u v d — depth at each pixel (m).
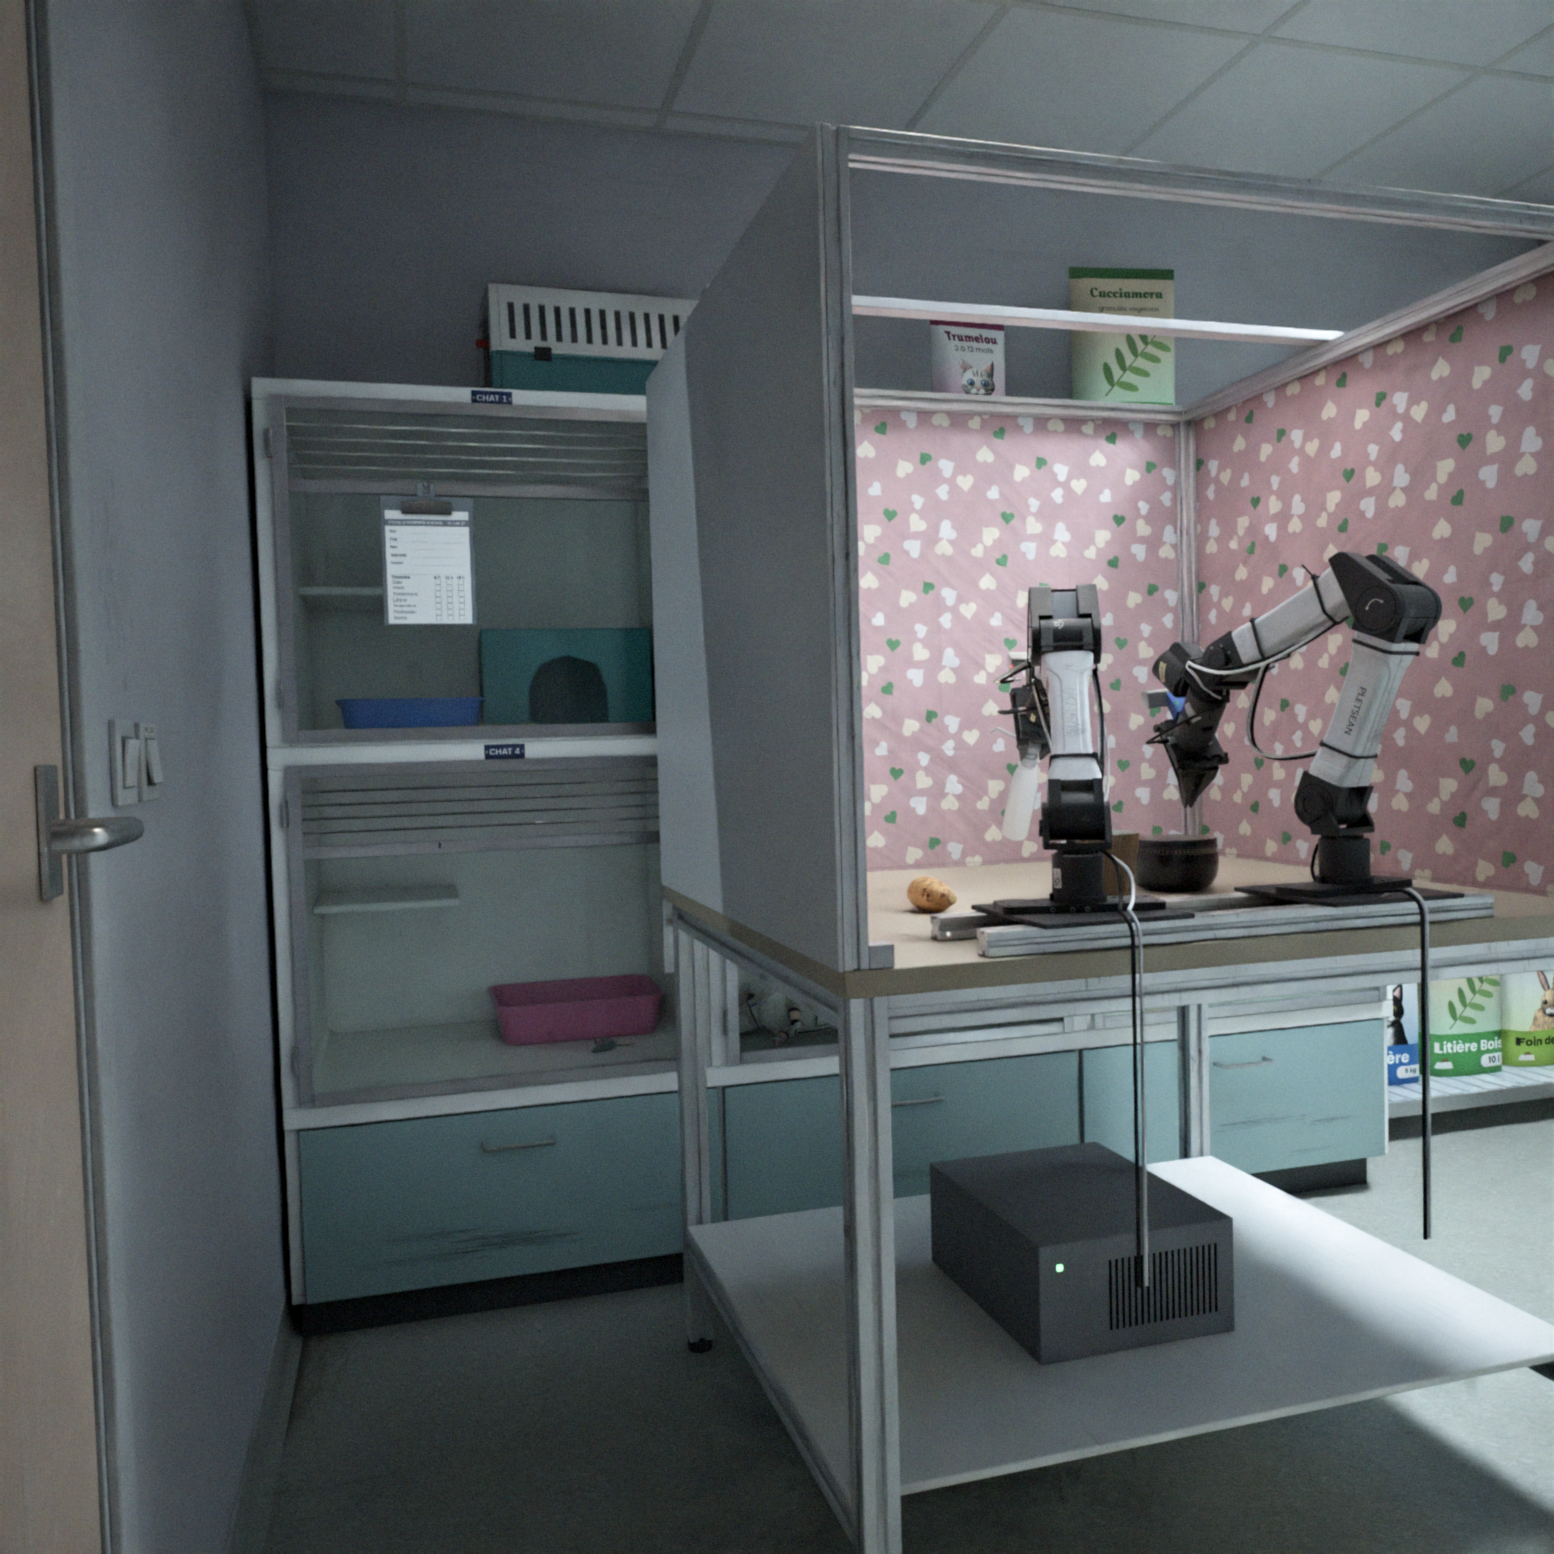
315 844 2.806
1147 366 3.074
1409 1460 1.908
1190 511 2.579
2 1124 0.831
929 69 2.857
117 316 1.264
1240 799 2.478
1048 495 2.515
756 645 1.646
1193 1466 1.909
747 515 1.664
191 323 1.726
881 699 2.429
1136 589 2.576
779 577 1.536
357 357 2.940
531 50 2.733
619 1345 2.348
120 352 1.271
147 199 1.445
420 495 2.327
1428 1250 2.669
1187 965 1.502
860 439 2.402
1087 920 1.466
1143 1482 1.872
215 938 1.725
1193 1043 2.580
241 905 1.995
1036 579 2.513
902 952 1.500
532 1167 2.443
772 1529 1.785
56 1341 0.931
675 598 2.111
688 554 2.005
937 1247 2.085
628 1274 2.582
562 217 3.057
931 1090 2.666
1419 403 2.011
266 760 2.421
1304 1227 2.210
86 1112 1.024
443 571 2.341
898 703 2.439
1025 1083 2.725
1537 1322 1.836
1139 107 3.058
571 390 2.610
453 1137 2.401
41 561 0.971
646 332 2.901
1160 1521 1.778
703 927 2.076
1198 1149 2.603
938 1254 2.082
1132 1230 1.793
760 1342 1.842
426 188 2.970
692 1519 1.813
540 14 2.600
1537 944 1.660
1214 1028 2.850
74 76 1.126
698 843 2.015
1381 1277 2.001
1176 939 1.511
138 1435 1.166
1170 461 2.589
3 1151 0.830
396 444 2.624
